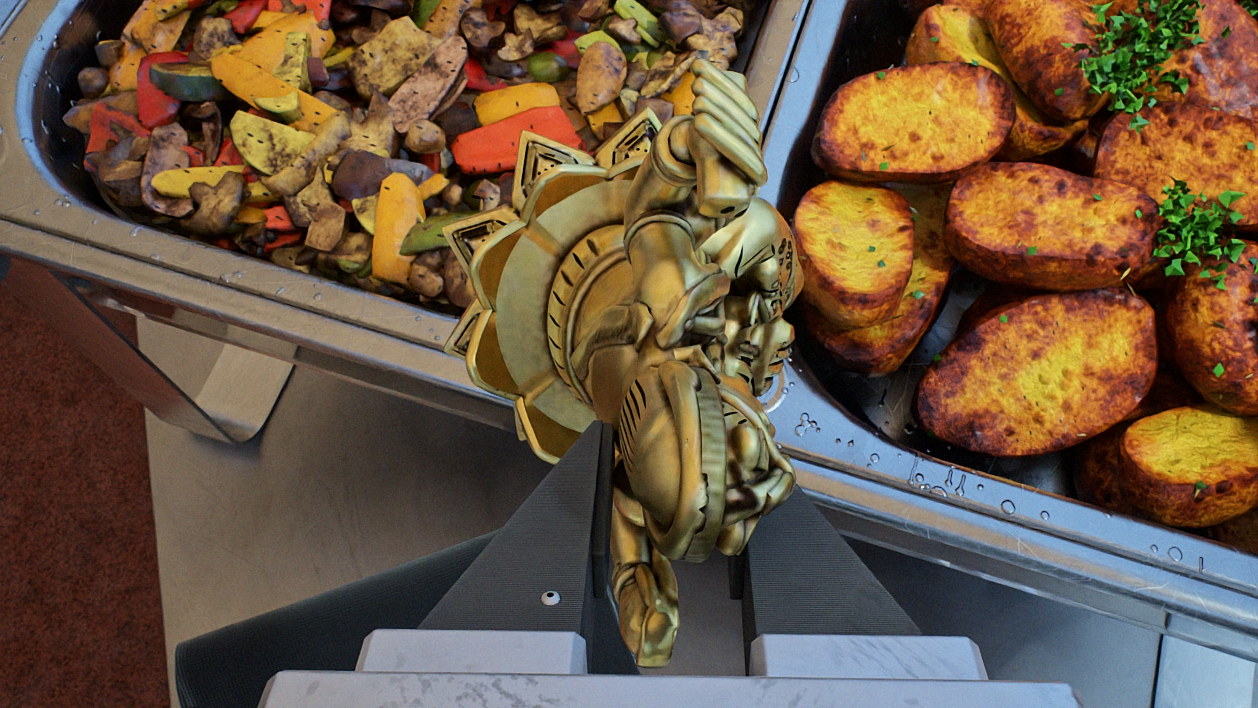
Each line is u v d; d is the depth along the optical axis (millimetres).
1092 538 291
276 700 113
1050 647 498
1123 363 332
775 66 362
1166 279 341
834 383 381
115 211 381
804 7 372
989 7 362
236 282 333
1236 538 333
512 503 536
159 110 368
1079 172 375
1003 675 494
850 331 333
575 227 230
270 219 357
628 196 194
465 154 372
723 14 385
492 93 384
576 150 245
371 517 535
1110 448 344
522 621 143
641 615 186
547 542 158
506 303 233
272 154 357
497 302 232
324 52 384
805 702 112
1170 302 326
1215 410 333
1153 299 352
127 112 370
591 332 197
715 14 400
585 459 177
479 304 251
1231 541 334
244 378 567
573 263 221
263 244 357
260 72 365
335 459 549
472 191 359
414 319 327
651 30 392
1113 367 333
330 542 531
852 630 140
